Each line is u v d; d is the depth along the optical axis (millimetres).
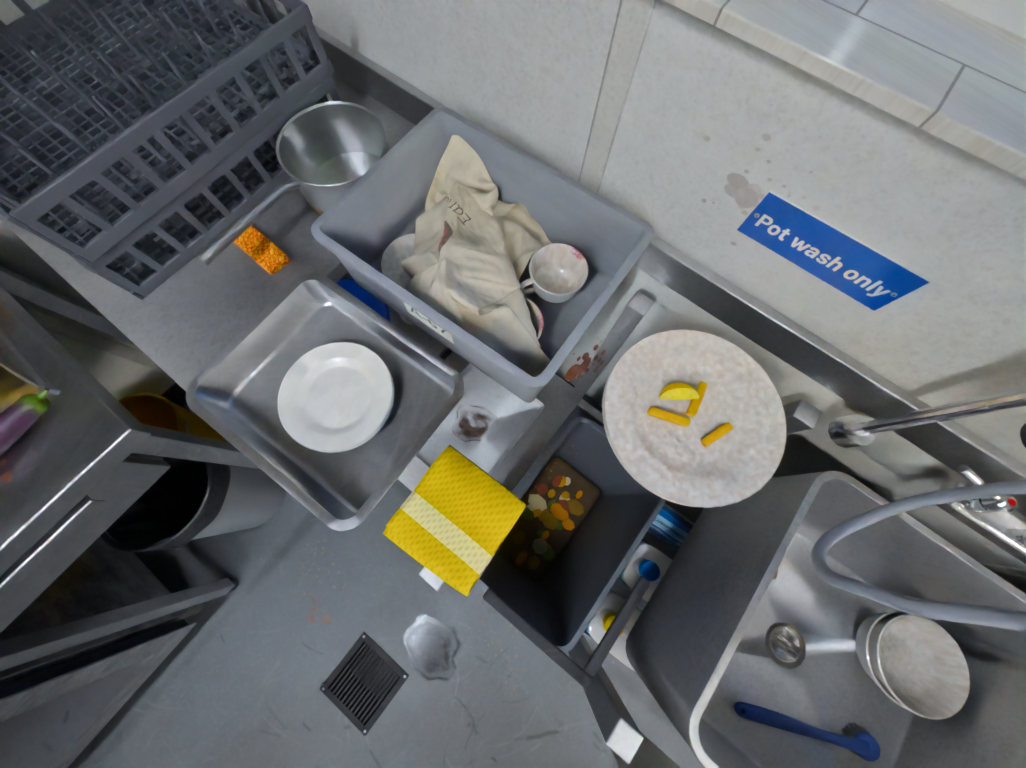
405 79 730
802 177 437
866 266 464
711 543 730
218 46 698
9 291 854
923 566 634
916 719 732
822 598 800
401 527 555
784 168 441
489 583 840
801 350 601
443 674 1271
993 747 627
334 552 1374
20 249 888
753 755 721
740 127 437
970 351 467
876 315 506
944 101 323
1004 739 623
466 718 1237
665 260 636
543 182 601
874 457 716
